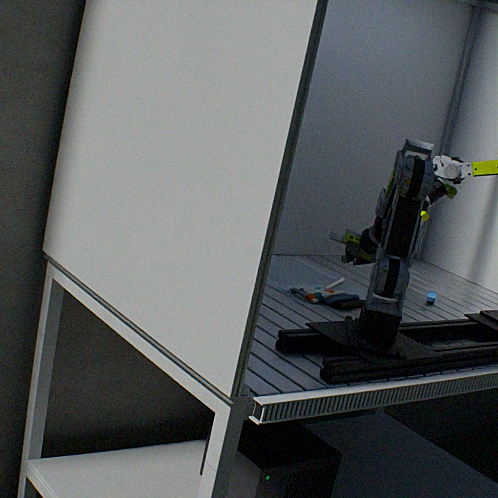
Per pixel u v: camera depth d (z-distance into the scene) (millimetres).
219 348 1628
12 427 2390
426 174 1860
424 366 1960
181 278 1730
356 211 2899
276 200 1520
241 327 1578
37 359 2295
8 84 2074
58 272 2198
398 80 2827
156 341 1818
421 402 3558
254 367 1777
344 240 2259
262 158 1539
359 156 2828
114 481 2355
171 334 1755
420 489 2693
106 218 1973
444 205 3065
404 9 2744
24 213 2214
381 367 1876
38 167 2198
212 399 1671
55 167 2228
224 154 1627
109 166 1967
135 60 1890
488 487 2794
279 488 2354
